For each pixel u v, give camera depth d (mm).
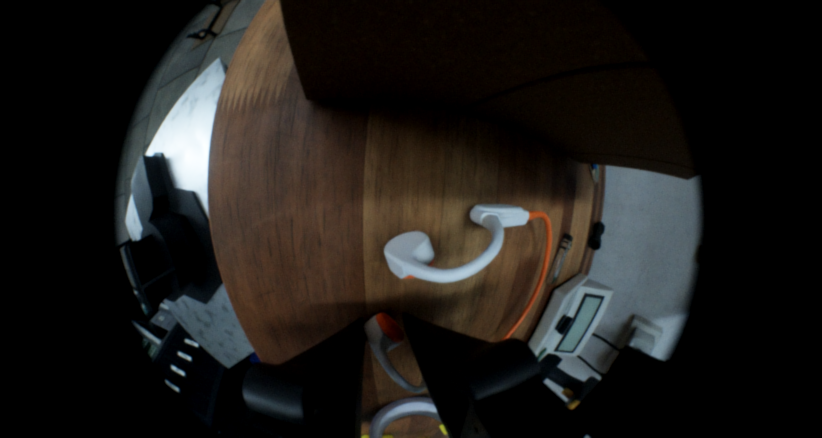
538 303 183
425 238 80
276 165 66
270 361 77
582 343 176
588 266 289
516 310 160
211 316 174
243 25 323
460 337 58
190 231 138
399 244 83
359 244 88
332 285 86
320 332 88
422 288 106
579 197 181
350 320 94
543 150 129
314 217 78
